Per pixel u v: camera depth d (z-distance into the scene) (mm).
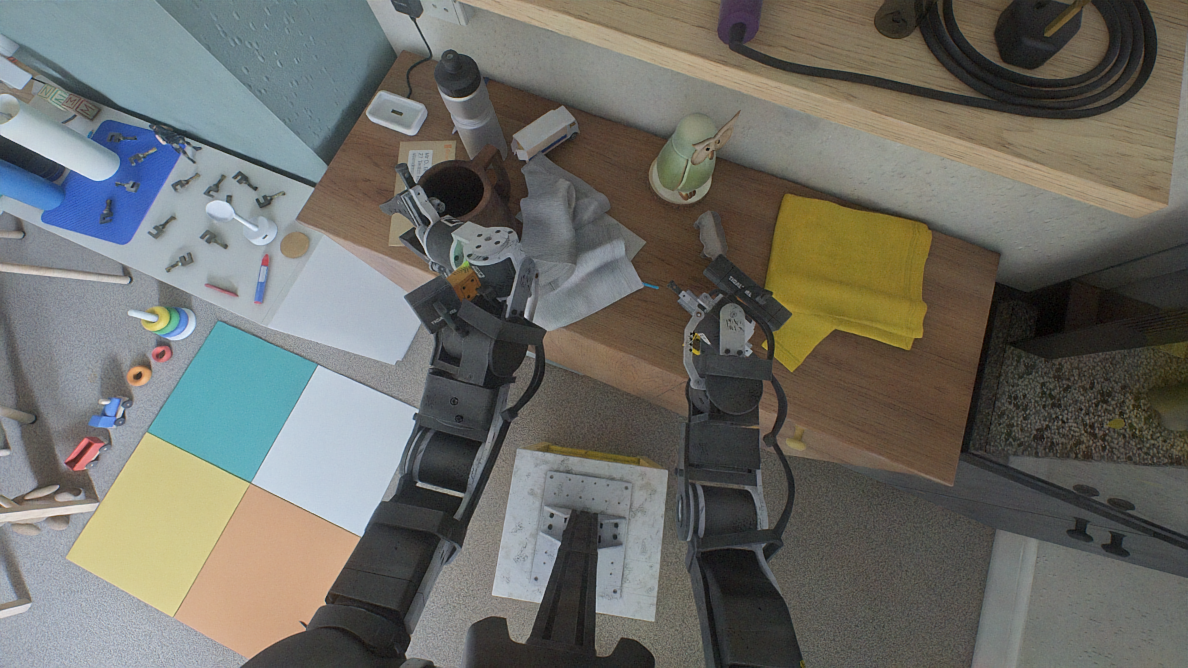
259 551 1360
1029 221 656
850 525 1349
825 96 327
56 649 1308
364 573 309
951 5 338
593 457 1271
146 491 1411
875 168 678
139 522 1388
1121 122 316
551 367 1490
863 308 686
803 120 649
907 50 335
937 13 336
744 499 418
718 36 331
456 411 399
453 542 354
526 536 925
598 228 726
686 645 1278
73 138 909
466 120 657
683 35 343
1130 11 334
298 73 714
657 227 739
